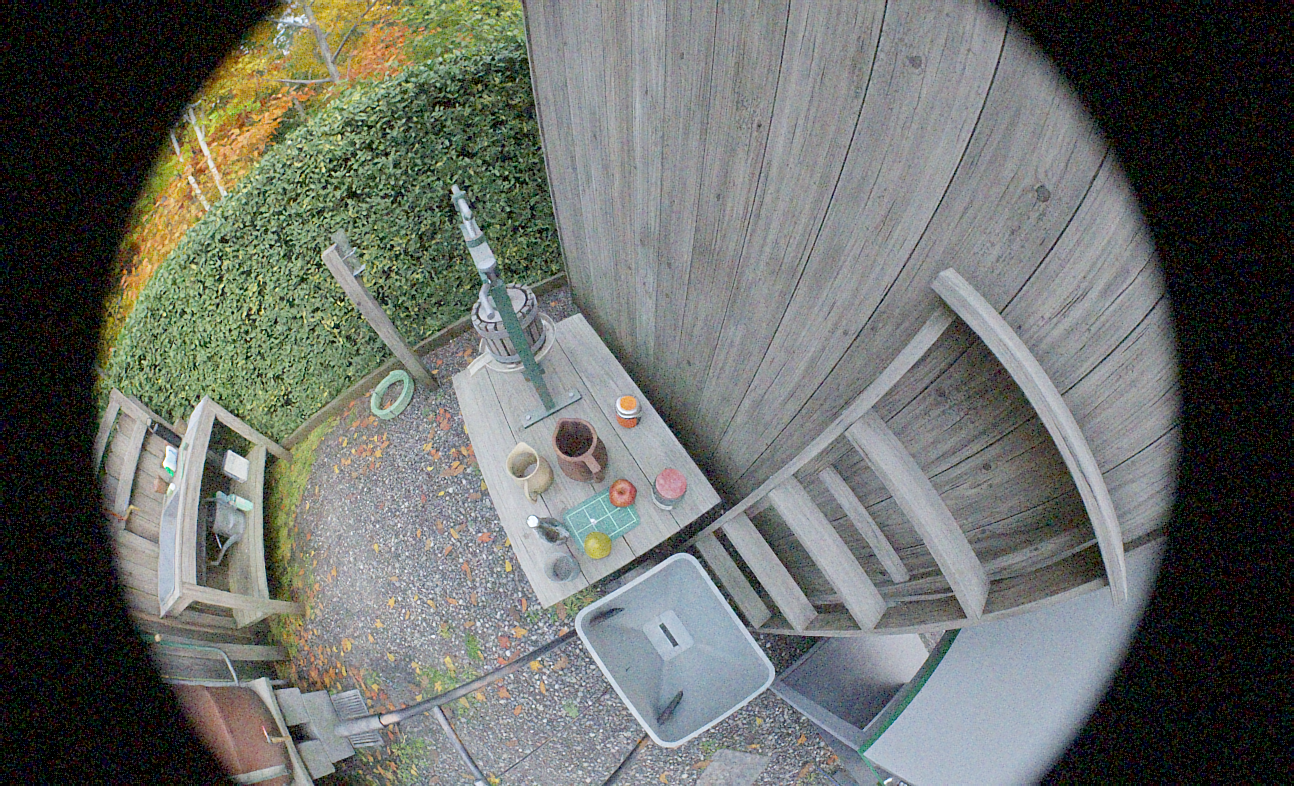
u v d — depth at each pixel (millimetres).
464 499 1314
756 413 806
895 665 693
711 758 738
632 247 935
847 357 465
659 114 488
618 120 600
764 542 735
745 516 772
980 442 276
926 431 366
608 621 750
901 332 347
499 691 891
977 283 209
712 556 938
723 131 406
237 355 856
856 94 194
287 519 1151
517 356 768
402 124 822
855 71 170
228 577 653
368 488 1315
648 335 1185
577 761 741
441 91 801
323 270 1091
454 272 1614
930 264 258
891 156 219
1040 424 177
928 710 242
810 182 345
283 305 978
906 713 278
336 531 1173
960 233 199
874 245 319
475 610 1065
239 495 920
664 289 906
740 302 649
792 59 217
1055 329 129
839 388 513
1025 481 209
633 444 883
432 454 1412
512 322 607
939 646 376
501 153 1257
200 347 601
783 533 958
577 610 1091
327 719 556
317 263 1034
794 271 476
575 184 1020
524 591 1122
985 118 86
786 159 352
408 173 996
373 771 503
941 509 292
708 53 298
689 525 1266
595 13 354
